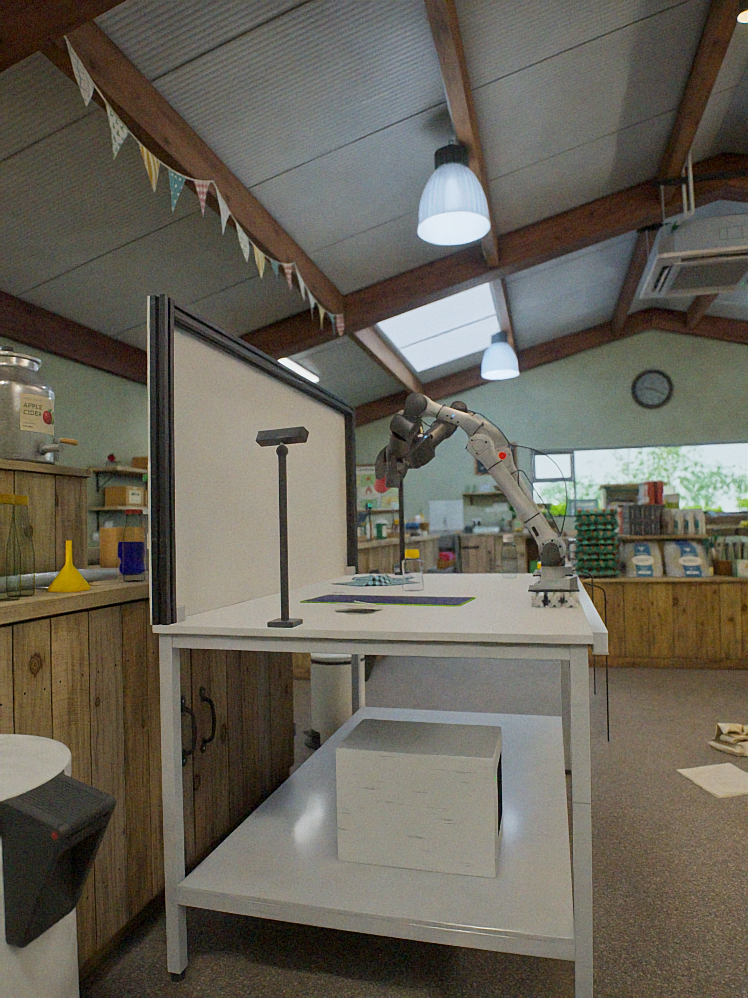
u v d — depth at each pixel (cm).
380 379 890.5
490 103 381.0
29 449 172.1
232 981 143.4
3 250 390.9
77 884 89.7
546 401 937.3
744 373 870.5
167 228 417.5
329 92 337.8
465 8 305.7
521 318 795.1
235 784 206.4
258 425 203.4
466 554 898.2
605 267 699.2
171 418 148.7
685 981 139.0
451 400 972.9
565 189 507.5
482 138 413.5
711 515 866.0
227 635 141.9
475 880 143.5
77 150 328.3
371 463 1002.2
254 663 222.9
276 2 275.4
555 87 381.5
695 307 825.5
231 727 205.3
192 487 164.4
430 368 903.6
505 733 246.1
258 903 138.5
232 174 380.7
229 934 161.0
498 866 149.3
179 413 159.4
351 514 289.4
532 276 669.8
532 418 941.8
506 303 671.4
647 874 184.1
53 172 338.8
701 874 182.7
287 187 410.0
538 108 397.4
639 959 147.2
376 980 143.2
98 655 145.3
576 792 122.2
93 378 533.0
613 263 693.7
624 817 221.3
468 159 379.6
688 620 444.1
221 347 178.5
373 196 446.6
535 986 139.7
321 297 532.3
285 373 215.4
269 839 165.0
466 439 965.6
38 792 86.1
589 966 120.6
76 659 138.4
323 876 146.7
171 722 144.9
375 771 151.9
